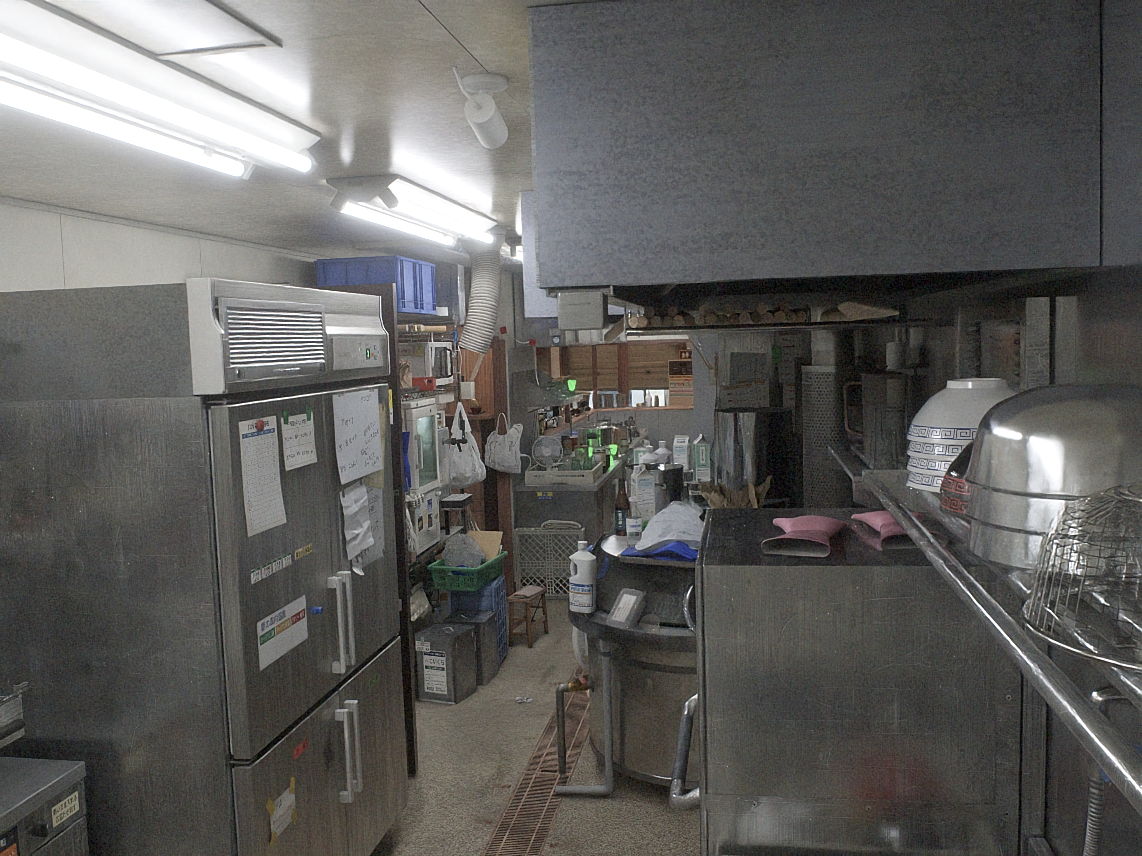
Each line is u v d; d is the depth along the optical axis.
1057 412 0.954
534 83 1.546
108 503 2.559
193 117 1.850
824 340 3.546
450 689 5.137
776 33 1.480
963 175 1.454
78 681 2.621
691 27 1.499
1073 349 1.562
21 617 2.633
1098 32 1.406
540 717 4.923
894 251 1.479
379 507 3.532
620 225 1.543
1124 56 1.324
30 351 2.562
